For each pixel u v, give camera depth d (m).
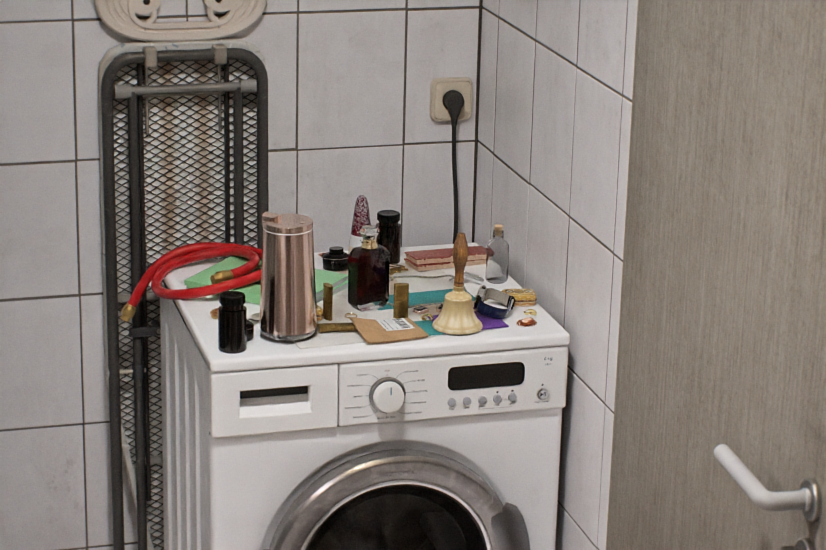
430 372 3.352
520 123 3.646
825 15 2.354
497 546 3.441
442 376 3.360
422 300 3.529
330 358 3.295
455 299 3.374
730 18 2.651
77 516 3.909
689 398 2.867
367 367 3.319
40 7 3.598
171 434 3.725
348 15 3.754
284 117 3.781
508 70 3.691
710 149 2.744
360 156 3.844
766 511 2.597
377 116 3.828
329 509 3.349
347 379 3.316
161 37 3.647
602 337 3.320
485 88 3.826
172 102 3.699
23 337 3.773
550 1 3.457
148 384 3.822
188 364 3.467
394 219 3.691
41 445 3.846
